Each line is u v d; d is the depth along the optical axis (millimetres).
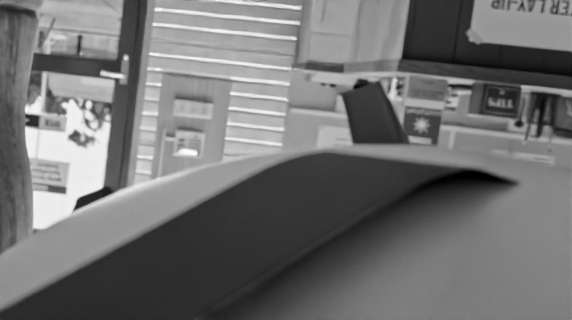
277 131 4050
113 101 4182
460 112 3879
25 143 145
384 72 1975
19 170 141
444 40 1842
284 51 4021
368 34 2264
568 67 1803
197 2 4068
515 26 1814
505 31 1818
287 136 4023
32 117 4269
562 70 1805
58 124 4253
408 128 1916
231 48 4070
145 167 4172
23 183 141
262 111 4053
